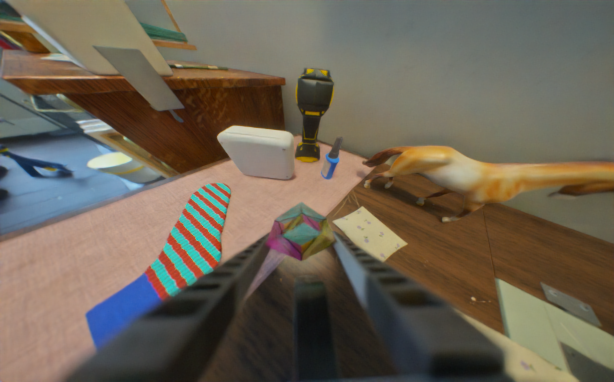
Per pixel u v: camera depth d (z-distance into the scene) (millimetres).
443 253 173
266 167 214
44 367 91
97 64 144
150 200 194
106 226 163
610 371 109
